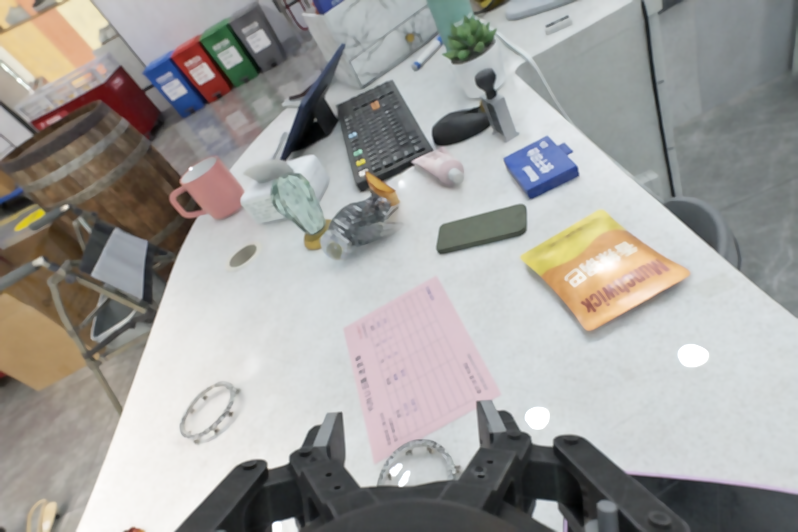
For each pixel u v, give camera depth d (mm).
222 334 730
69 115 2996
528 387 450
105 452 2200
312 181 869
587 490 158
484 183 702
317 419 535
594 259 488
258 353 661
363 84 1179
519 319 507
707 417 372
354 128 988
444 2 900
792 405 358
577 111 981
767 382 373
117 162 2721
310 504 164
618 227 515
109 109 2817
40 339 2660
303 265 764
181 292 877
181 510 534
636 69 951
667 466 361
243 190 1026
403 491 158
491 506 139
